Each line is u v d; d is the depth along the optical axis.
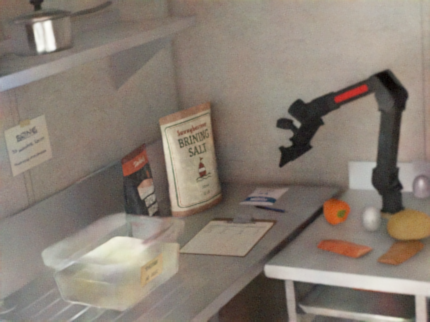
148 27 2.588
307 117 2.777
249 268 2.439
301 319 3.303
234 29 3.046
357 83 2.604
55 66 2.178
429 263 2.298
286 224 2.736
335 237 2.570
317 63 2.917
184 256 2.597
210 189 2.984
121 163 2.949
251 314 3.427
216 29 3.086
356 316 2.382
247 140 3.168
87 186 2.795
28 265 2.574
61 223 2.694
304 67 2.947
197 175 2.935
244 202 2.955
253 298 3.395
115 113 2.928
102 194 2.867
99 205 2.857
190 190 2.929
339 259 2.408
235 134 3.188
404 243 2.401
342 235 2.577
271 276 2.448
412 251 2.359
